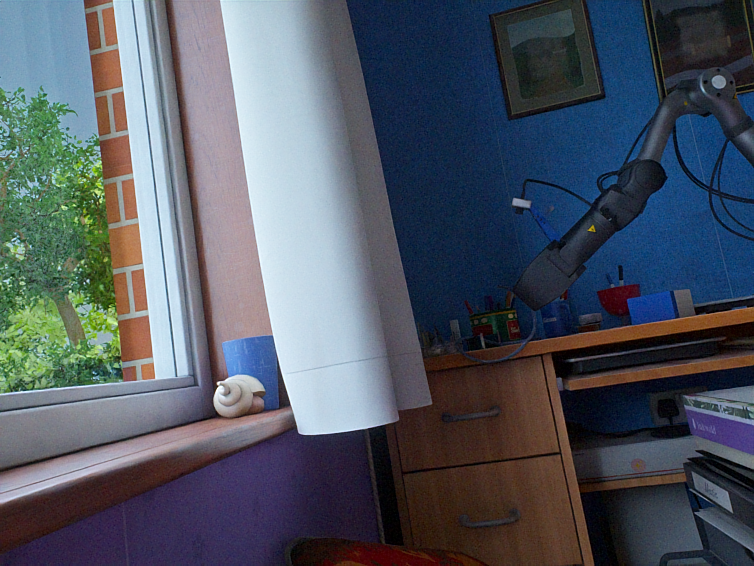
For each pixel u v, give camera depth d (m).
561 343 1.084
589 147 1.731
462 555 0.860
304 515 0.791
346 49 0.810
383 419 0.613
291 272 0.651
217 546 0.550
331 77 0.683
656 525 1.548
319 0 0.705
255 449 0.672
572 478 1.103
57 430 0.558
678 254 1.656
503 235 1.749
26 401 0.538
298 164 0.649
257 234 0.715
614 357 1.160
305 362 0.643
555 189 1.736
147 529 0.451
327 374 0.625
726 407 0.911
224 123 0.919
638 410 1.632
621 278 1.528
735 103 1.115
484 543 1.119
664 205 1.676
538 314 1.706
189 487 0.520
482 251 1.755
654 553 1.529
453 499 1.137
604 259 1.690
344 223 0.640
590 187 1.718
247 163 0.712
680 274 1.650
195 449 0.473
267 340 0.805
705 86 1.114
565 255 1.104
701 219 1.655
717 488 0.914
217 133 0.920
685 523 1.536
